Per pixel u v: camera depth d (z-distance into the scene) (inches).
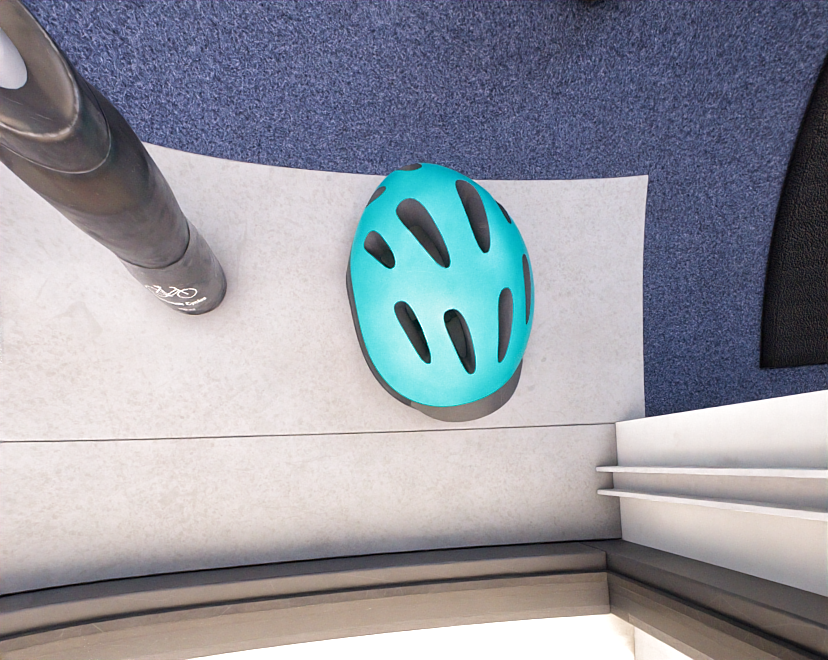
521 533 21.50
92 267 18.95
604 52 42.22
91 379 18.85
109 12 36.86
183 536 19.26
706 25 43.30
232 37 37.89
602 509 22.12
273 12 38.35
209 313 19.52
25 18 10.92
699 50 43.29
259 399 19.77
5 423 18.47
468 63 40.57
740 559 16.36
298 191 20.14
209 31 37.68
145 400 19.11
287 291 20.01
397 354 17.45
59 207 12.53
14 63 10.74
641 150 42.82
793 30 44.15
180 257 15.42
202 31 37.61
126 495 18.97
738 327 44.15
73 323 18.81
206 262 16.85
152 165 12.88
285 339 19.96
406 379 18.31
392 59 39.63
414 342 16.95
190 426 19.34
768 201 44.37
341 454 20.26
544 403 21.75
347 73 39.08
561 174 41.79
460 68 40.47
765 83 44.05
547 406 21.77
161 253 14.53
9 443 18.48
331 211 20.34
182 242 15.01
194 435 19.37
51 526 18.61
